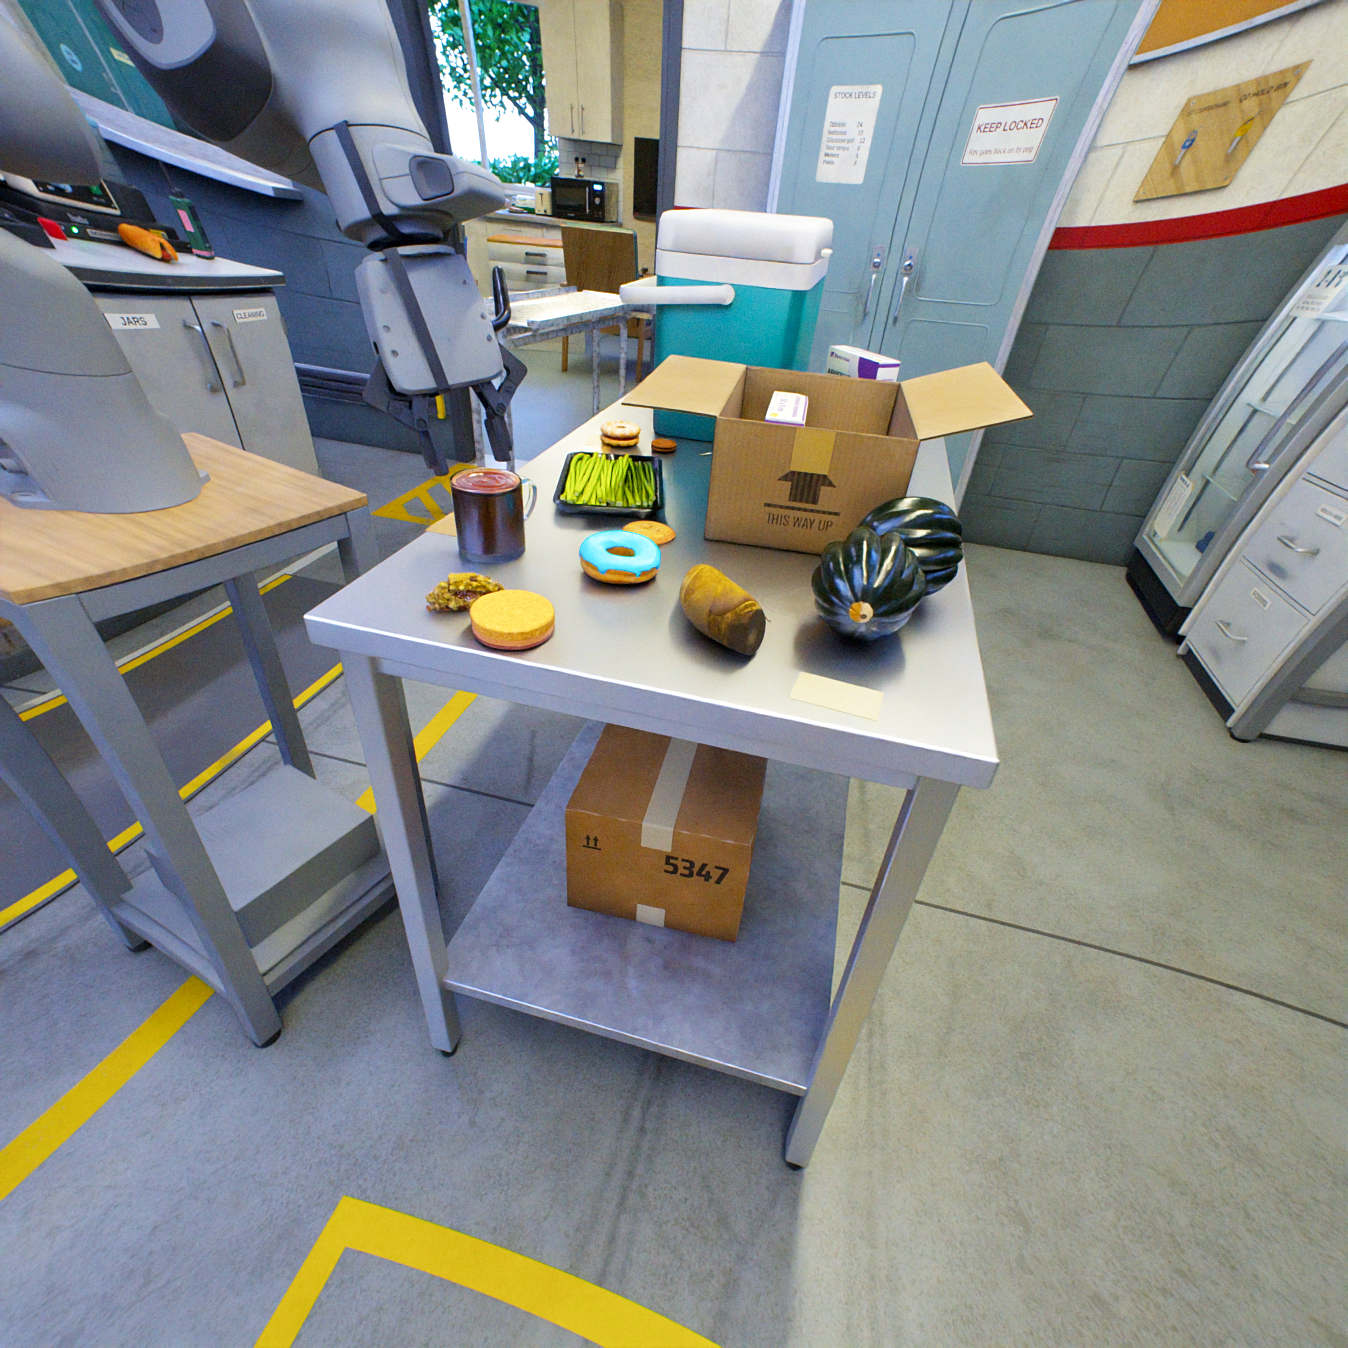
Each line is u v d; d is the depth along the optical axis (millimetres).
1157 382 2789
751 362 1202
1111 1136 1220
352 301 3414
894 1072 1261
